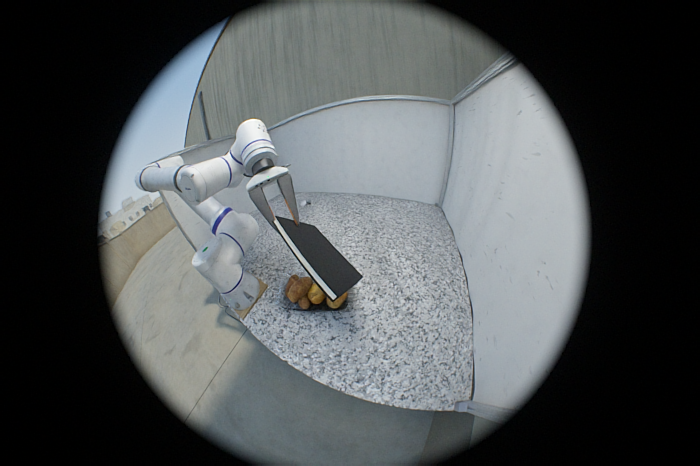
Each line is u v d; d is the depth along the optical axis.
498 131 0.170
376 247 0.663
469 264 0.427
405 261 0.569
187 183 0.142
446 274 0.469
